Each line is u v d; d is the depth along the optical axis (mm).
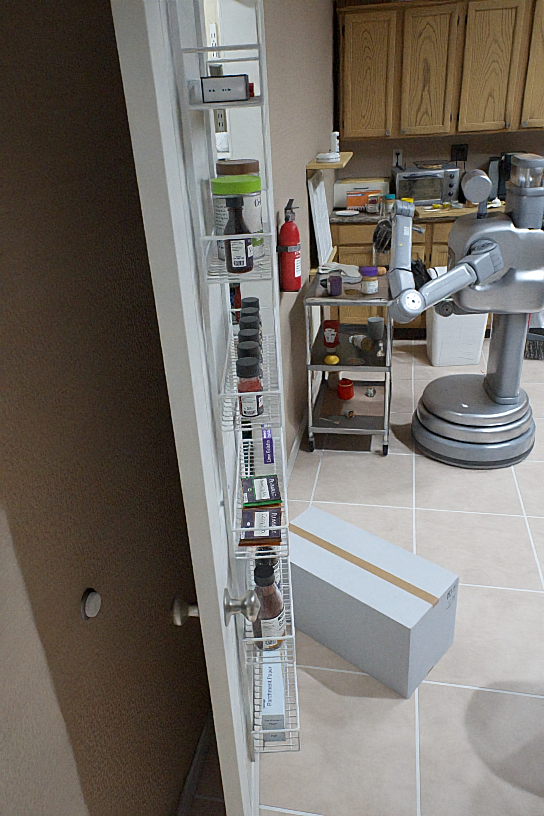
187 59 1060
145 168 734
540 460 3226
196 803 1785
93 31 1100
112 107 1176
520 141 4606
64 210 1023
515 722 1950
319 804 1763
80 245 1076
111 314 1198
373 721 1974
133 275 1289
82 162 1074
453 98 4298
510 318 2993
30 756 991
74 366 1069
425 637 2009
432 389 3381
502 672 2110
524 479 3085
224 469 1160
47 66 966
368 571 2129
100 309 1154
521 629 2265
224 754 1195
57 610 1048
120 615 1290
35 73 936
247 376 1079
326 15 3967
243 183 1015
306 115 3362
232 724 1159
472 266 2667
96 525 1170
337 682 2106
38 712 1007
